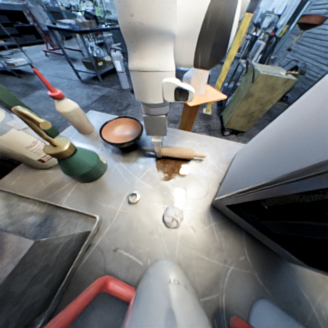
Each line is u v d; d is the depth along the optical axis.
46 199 0.244
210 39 0.152
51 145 0.195
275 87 1.129
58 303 0.163
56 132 0.386
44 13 2.628
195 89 0.636
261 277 0.201
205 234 0.232
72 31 1.826
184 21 0.150
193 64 0.195
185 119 0.854
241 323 0.144
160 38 0.129
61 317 0.087
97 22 2.202
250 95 1.244
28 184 0.259
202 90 0.647
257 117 1.444
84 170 0.236
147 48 0.133
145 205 0.255
